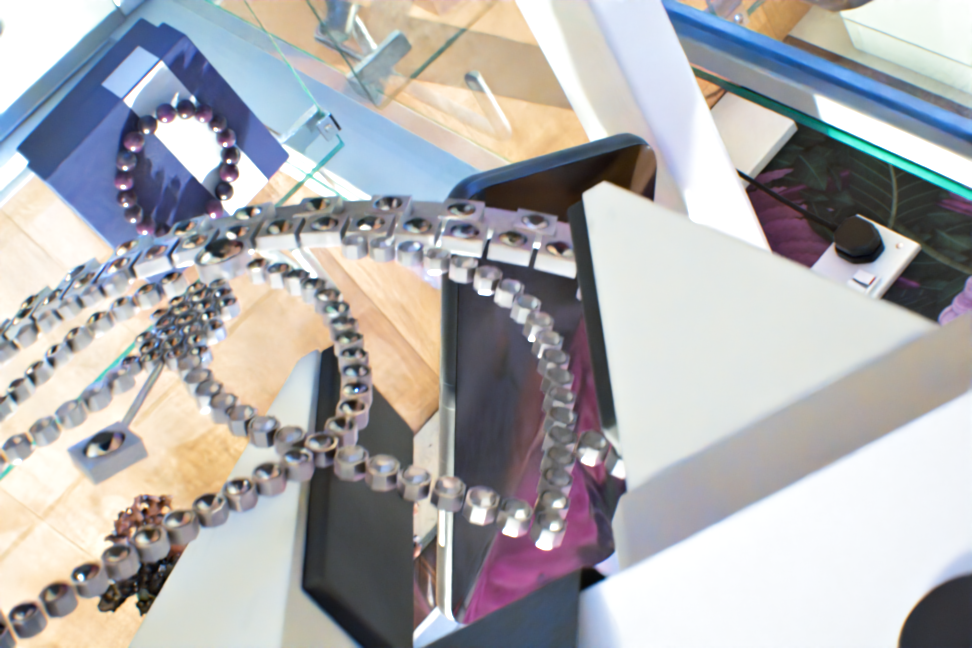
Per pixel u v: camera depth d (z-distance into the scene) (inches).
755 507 3.04
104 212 25.28
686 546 3.07
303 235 6.09
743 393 4.07
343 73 59.40
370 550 5.09
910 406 3.51
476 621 3.24
